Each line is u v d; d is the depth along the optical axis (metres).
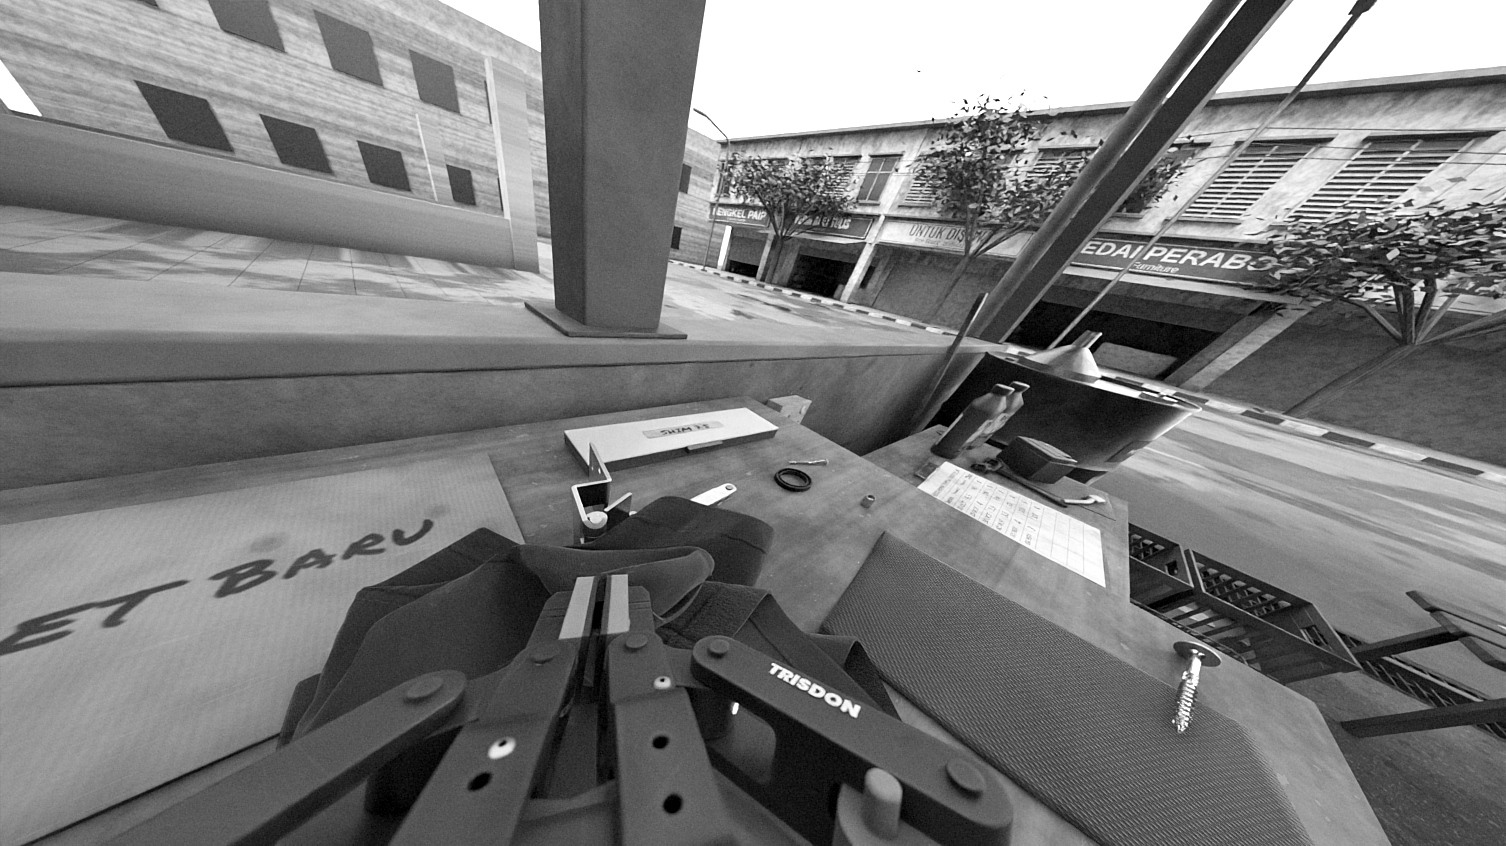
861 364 0.764
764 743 0.073
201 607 0.146
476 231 5.105
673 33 0.253
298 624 0.147
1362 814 0.166
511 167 4.819
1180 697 0.194
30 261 2.078
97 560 0.154
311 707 0.117
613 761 0.051
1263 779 0.169
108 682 0.121
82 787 0.101
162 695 0.121
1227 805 0.156
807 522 0.281
